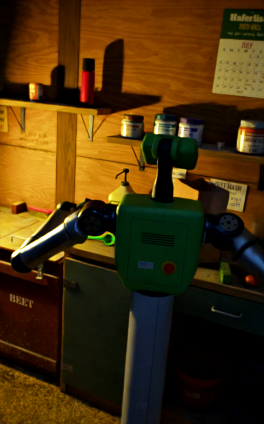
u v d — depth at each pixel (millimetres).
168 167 1384
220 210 1962
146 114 2438
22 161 2884
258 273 1352
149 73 2372
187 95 2315
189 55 2259
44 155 2798
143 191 2566
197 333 2653
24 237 2509
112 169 2616
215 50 2199
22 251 1588
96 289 2117
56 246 1521
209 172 2370
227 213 1442
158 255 1388
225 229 1402
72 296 2191
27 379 2511
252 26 2096
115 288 2068
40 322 2412
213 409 2188
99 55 2468
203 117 2309
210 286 1858
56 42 2562
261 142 2036
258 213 2314
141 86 2410
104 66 2472
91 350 2228
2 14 2669
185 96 2321
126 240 1386
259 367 2239
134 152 2391
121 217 1366
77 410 2308
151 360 1500
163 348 1507
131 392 1561
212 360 2268
